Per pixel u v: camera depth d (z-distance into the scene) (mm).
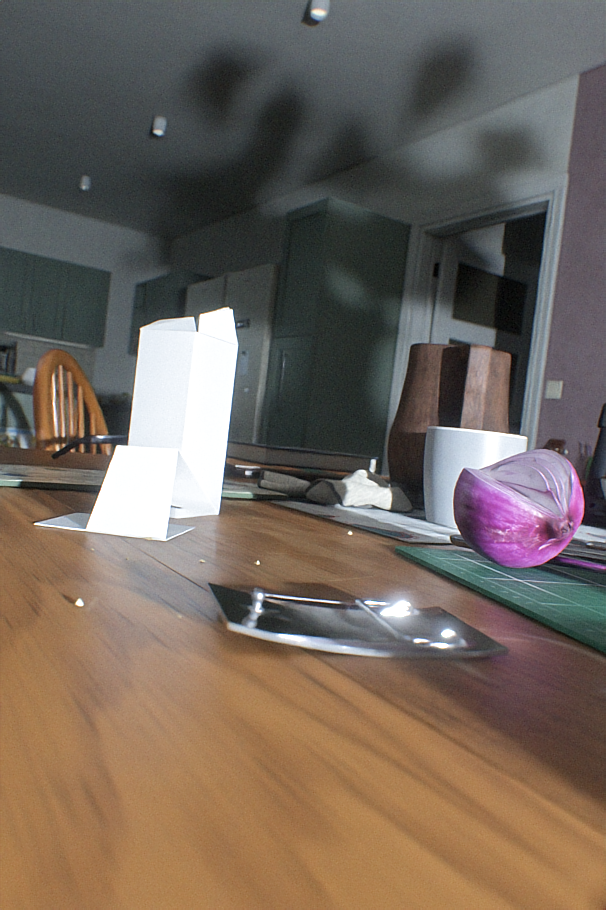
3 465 638
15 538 331
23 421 3220
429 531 547
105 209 6577
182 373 462
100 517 372
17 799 113
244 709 160
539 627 274
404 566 379
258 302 4444
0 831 104
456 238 4464
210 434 488
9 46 3771
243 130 4487
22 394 3208
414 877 105
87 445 6509
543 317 3438
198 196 5890
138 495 377
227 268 6285
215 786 125
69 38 3619
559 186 3422
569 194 3388
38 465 751
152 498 376
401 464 741
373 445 4290
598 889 107
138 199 6160
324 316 4008
